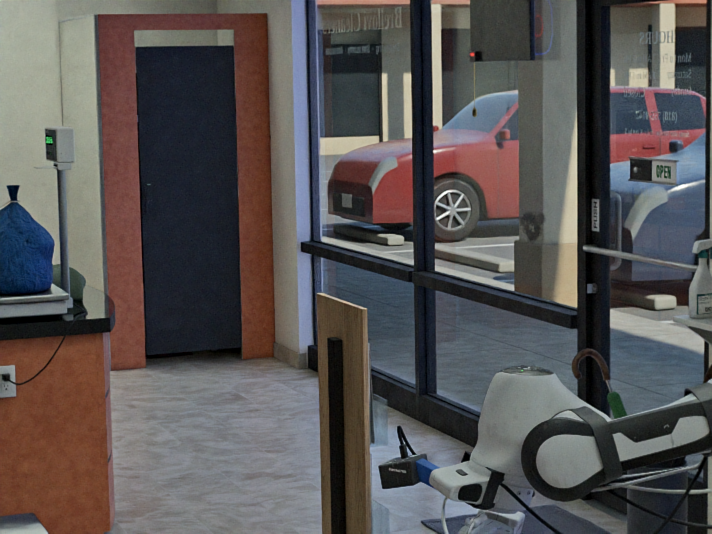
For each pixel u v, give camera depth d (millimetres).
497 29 7163
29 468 5953
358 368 3298
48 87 10714
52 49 10698
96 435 6032
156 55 9835
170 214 9971
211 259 10097
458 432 7882
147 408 8792
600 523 6406
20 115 10667
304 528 6415
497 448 2029
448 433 7994
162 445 7904
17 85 10639
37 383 5931
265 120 10126
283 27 9795
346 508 3415
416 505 6723
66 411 5981
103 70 9723
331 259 9316
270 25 10023
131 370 9939
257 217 10173
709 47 5736
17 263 5939
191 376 9703
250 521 6530
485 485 2023
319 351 3513
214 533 6369
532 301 7099
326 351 3471
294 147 9741
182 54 9893
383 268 8580
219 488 7061
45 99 10715
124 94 9785
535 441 1932
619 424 1909
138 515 6652
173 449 7815
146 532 6401
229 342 10196
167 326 10038
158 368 9990
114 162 9806
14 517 2202
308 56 9692
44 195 10779
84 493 6038
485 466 2034
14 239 5944
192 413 8640
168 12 10955
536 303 7036
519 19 6961
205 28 9925
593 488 1923
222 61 9990
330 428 3418
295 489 7019
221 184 10070
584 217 6592
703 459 1964
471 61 7380
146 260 9946
